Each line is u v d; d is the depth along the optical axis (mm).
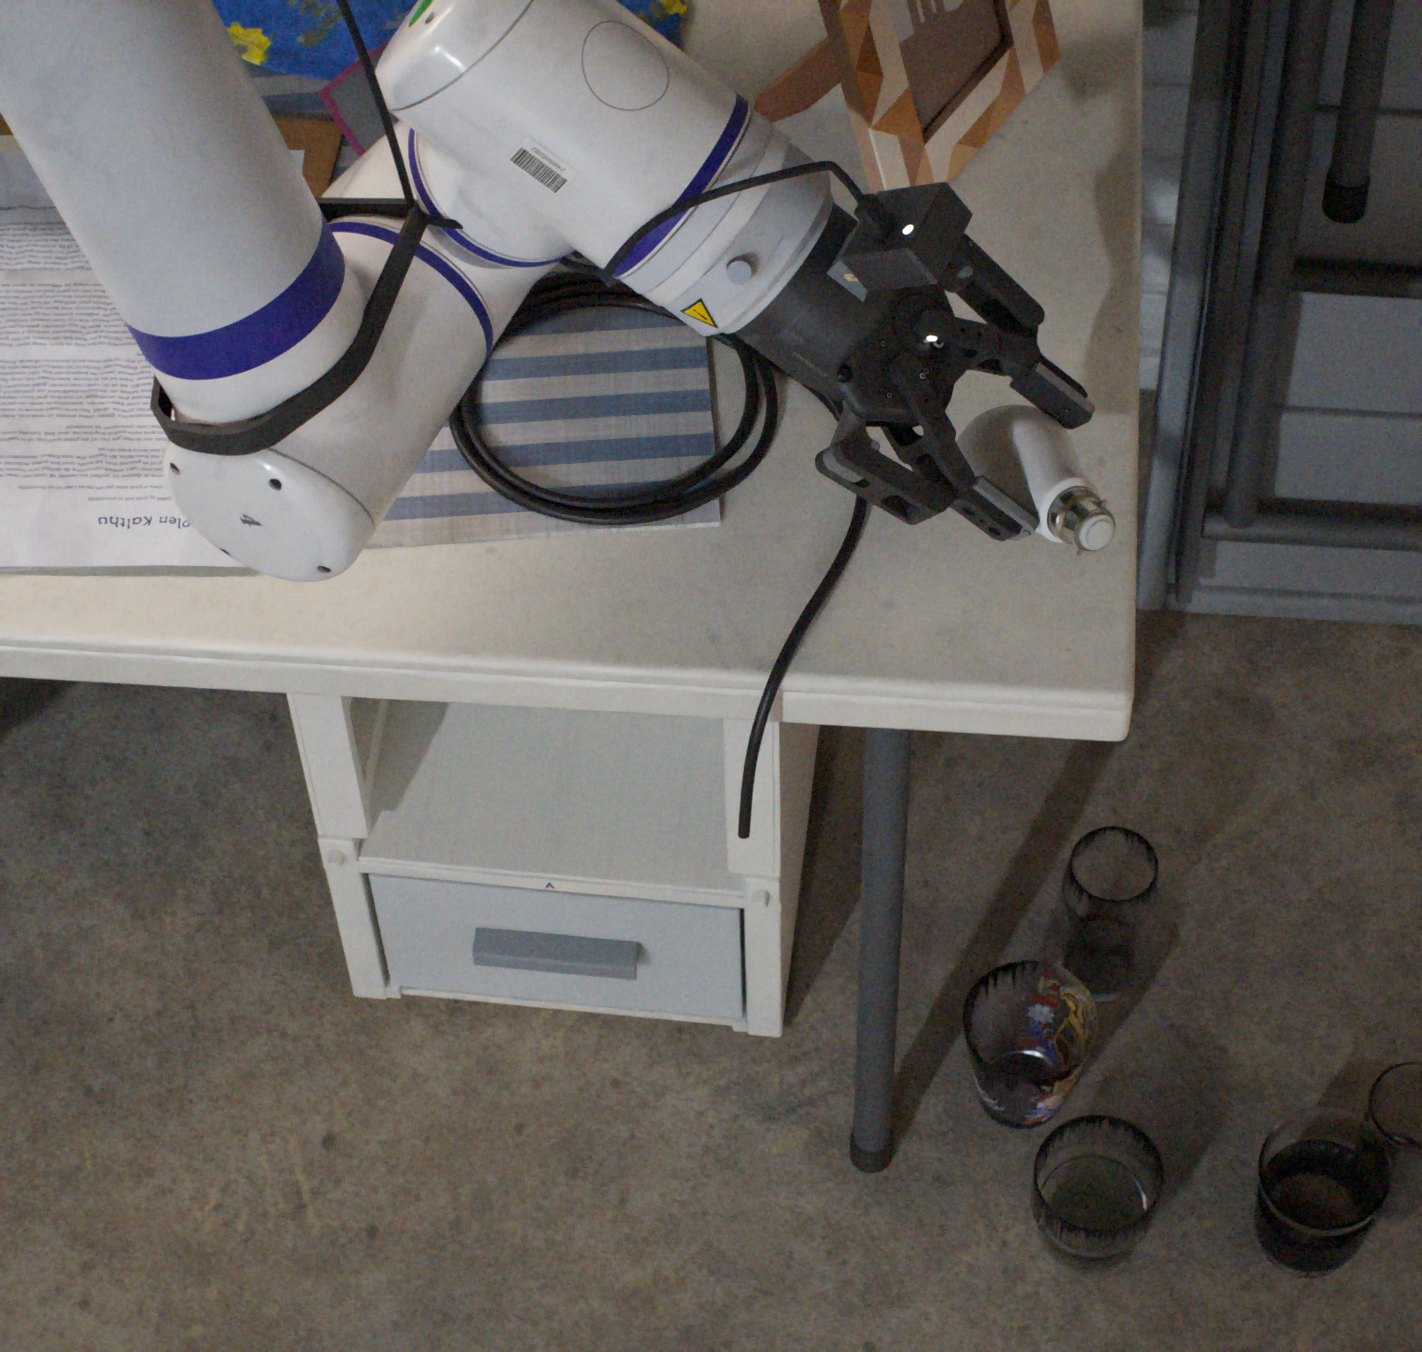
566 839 2252
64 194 1406
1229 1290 2282
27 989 2433
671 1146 2354
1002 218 1835
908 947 2435
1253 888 2454
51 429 1762
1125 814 2491
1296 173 2212
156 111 1371
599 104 1485
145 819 2510
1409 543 2456
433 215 1560
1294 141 2191
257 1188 2343
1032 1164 2339
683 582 1709
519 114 1482
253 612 1705
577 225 1516
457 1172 2346
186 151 1389
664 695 1696
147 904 2470
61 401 1772
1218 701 2543
